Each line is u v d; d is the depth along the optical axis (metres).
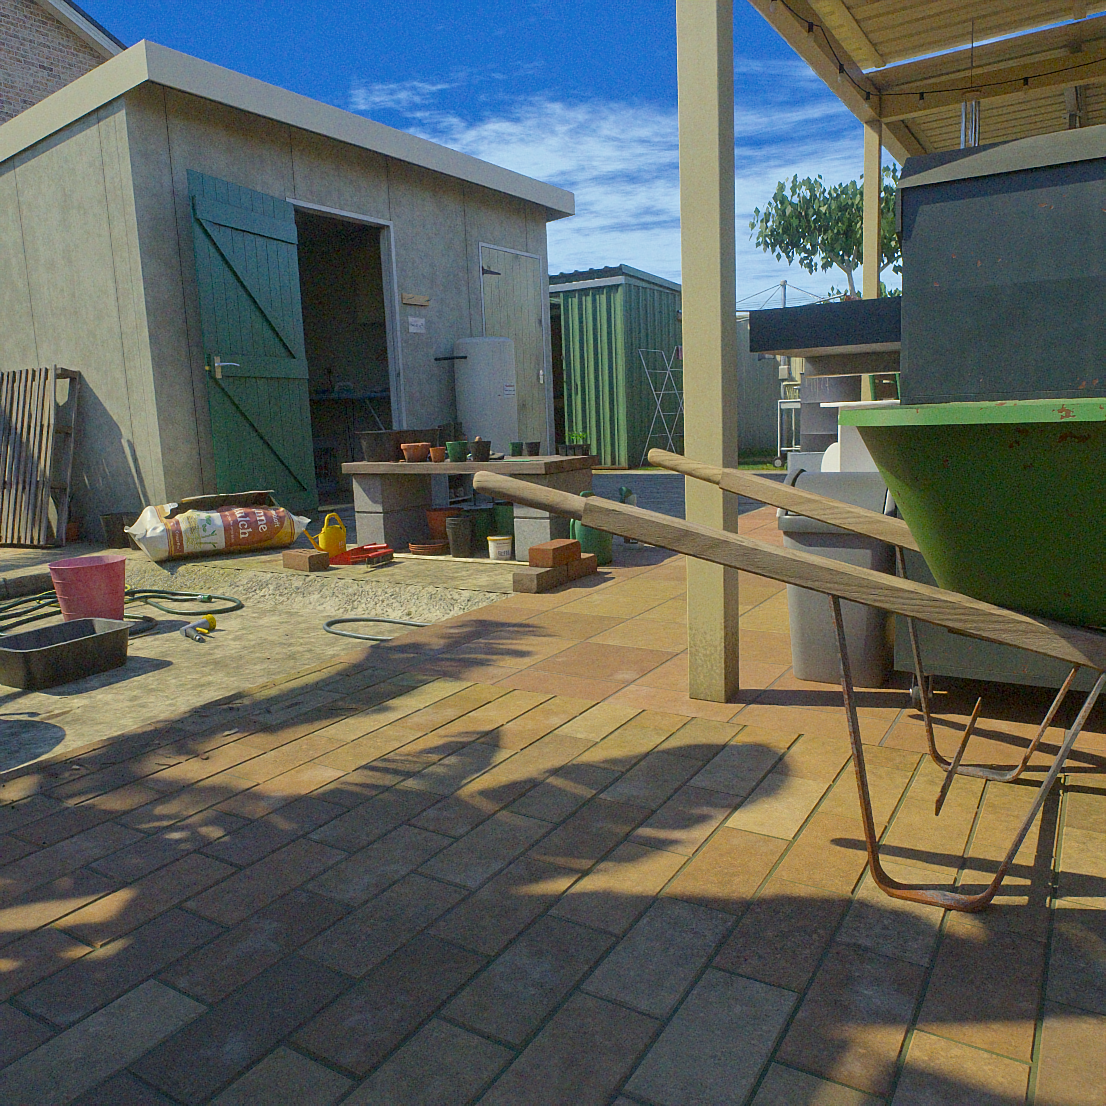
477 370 6.769
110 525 4.961
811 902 1.176
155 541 4.329
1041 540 1.028
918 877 1.224
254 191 5.233
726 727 1.833
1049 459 0.965
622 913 1.171
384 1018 0.982
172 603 3.827
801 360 11.086
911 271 1.728
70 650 2.664
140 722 2.287
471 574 3.713
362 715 2.000
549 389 8.315
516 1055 0.921
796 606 2.084
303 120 5.342
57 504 5.426
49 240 5.187
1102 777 1.512
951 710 1.868
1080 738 1.686
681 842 1.356
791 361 11.173
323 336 8.204
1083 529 0.996
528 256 7.902
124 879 1.311
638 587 3.298
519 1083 0.879
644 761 1.673
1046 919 1.111
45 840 1.446
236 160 5.248
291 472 5.604
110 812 1.544
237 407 5.128
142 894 1.266
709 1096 0.851
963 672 1.794
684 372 1.902
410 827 1.445
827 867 1.262
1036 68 5.006
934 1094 0.839
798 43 4.269
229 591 3.930
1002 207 1.629
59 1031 0.984
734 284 1.891
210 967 1.090
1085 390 1.605
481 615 2.947
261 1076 0.901
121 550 4.917
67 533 5.377
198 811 1.536
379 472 4.258
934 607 1.121
